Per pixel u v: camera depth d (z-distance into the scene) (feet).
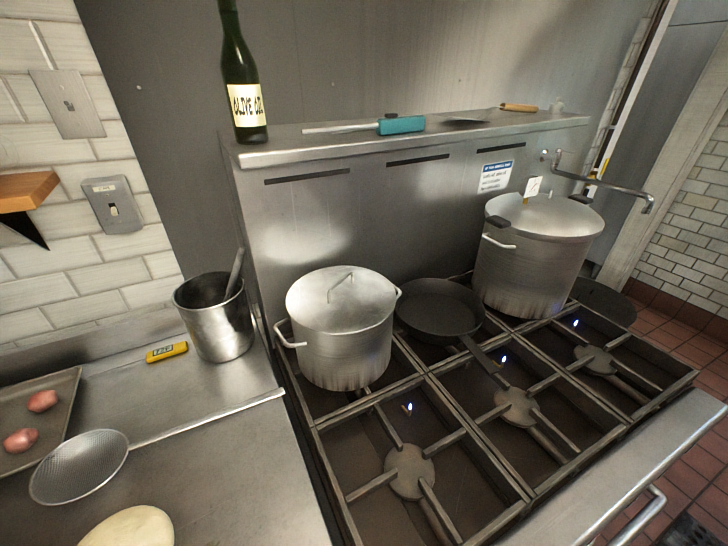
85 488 1.907
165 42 2.067
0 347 2.485
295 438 2.144
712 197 6.510
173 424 2.228
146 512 1.652
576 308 3.242
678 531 4.151
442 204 3.078
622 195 7.683
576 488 2.006
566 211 2.766
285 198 2.310
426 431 2.366
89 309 2.638
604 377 2.743
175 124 2.291
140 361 2.695
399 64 2.829
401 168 2.654
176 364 2.666
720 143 6.239
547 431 2.196
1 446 2.117
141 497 1.863
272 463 2.009
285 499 1.847
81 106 2.029
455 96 3.253
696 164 6.588
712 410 2.464
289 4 2.266
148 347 2.826
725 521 4.281
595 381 2.747
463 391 2.654
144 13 1.965
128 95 2.106
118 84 2.060
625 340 2.898
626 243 7.691
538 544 1.777
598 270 8.759
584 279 4.760
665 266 7.448
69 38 1.888
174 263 2.769
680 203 6.945
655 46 4.240
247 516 1.781
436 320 3.027
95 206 2.204
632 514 4.315
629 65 4.284
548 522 1.859
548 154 4.275
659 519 4.278
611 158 7.690
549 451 2.211
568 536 1.808
